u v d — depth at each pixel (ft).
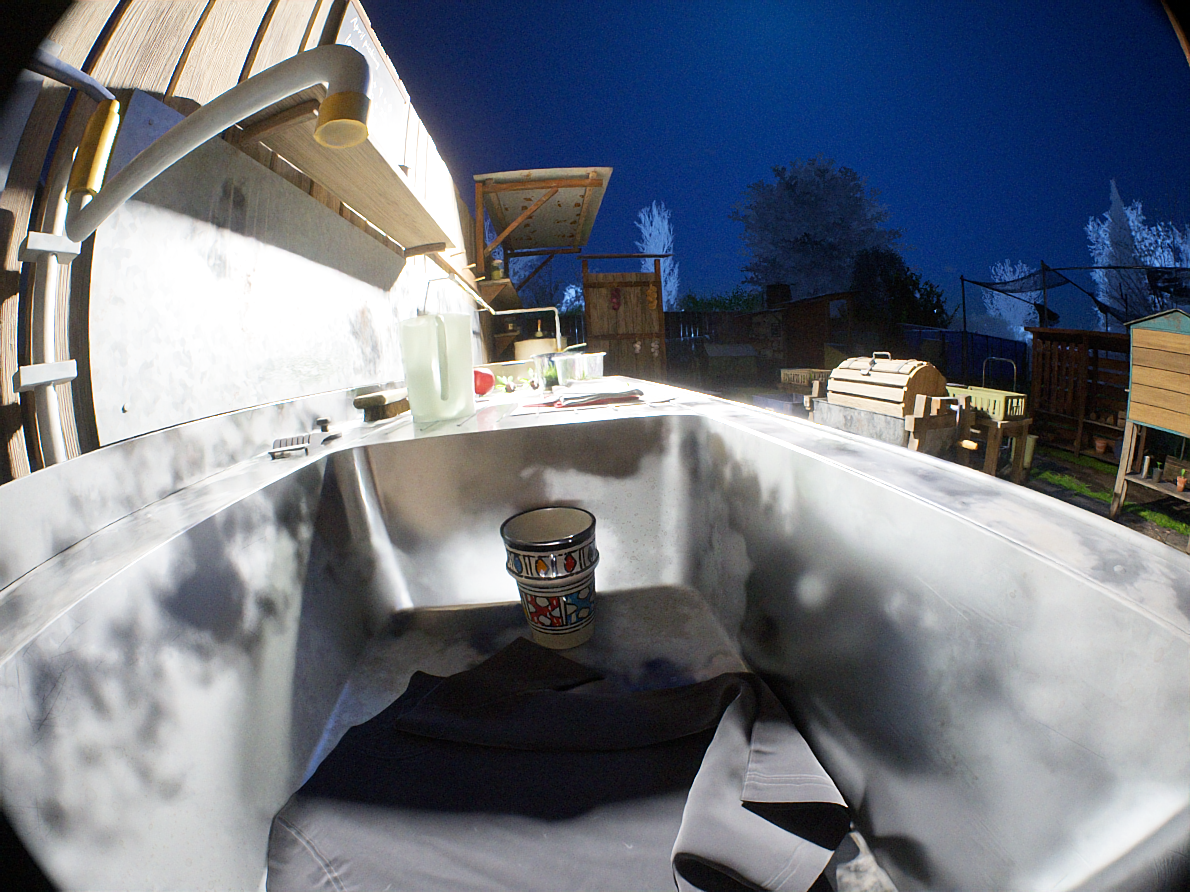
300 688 0.689
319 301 1.783
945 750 0.337
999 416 4.245
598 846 0.509
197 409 0.908
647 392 2.131
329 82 0.294
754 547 0.980
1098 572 0.205
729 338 28.003
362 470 1.200
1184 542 2.316
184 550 0.455
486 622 1.269
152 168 0.237
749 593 1.003
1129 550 0.207
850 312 19.998
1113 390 6.940
